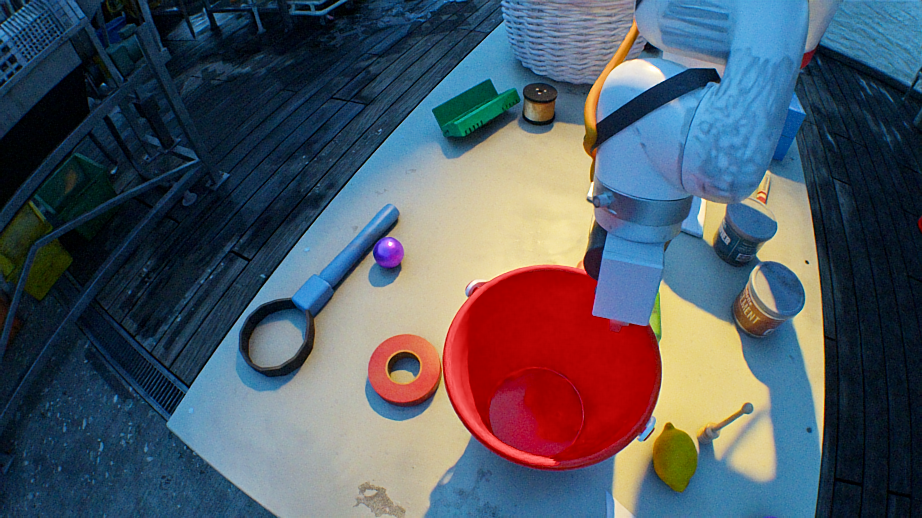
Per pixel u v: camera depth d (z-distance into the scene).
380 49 2.826
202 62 3.021
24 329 1.428
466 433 0.446
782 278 0.469
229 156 2.142
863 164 2.044
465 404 0.311
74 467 1.066
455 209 0.653
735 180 0.219
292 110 2.384
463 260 0.593
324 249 0.611
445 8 3.289
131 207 1.934
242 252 1.711
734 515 0.365
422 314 0.542
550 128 0.776
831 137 2.203
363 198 0.673
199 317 1.508
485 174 0.700
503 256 0.595
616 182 0.277
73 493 1.002
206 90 2.681
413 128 0.785
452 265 0.588
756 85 0.196
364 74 2.601
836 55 3.004
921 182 1.961
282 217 1.831
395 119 2.258
